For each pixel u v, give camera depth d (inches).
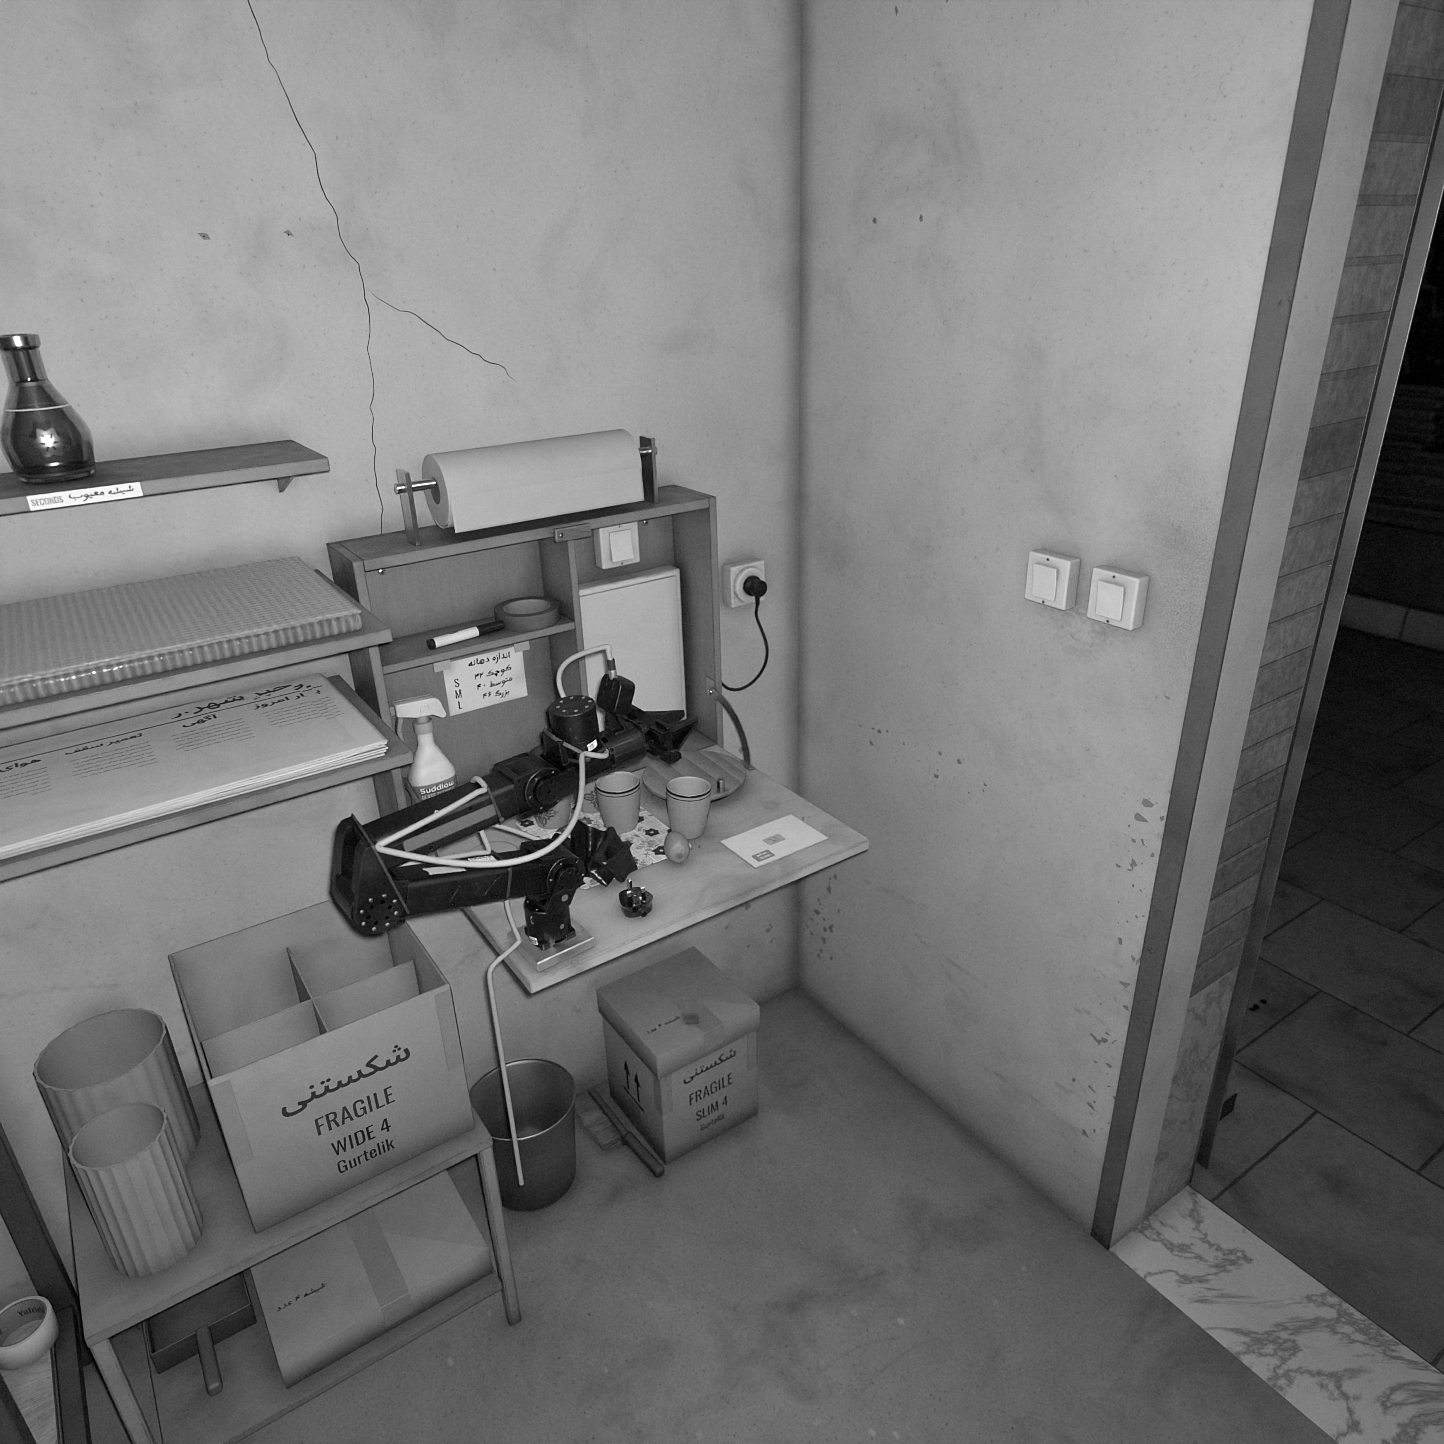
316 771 53.44
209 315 55.53
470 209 61.28
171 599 58.36
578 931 56.82
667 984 86.39
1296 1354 68.28
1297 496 54.41
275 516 60.87
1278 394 50.06
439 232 60.73
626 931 57.78
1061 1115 76.28
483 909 60.16
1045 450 61.89
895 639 77.69
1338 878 118.23
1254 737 61.07
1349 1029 95.87
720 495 78.50
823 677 86.54
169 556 58.37
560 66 61.45
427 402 63.66
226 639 51.80
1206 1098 76.68
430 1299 68.07
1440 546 177.21
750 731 88.58
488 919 59.23
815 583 84.06
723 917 94.53
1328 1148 83.52
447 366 63.61
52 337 51.98
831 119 69.22
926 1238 77.09
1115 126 53.03
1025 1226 77.77
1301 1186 80.28
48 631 53.82
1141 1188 75.32
